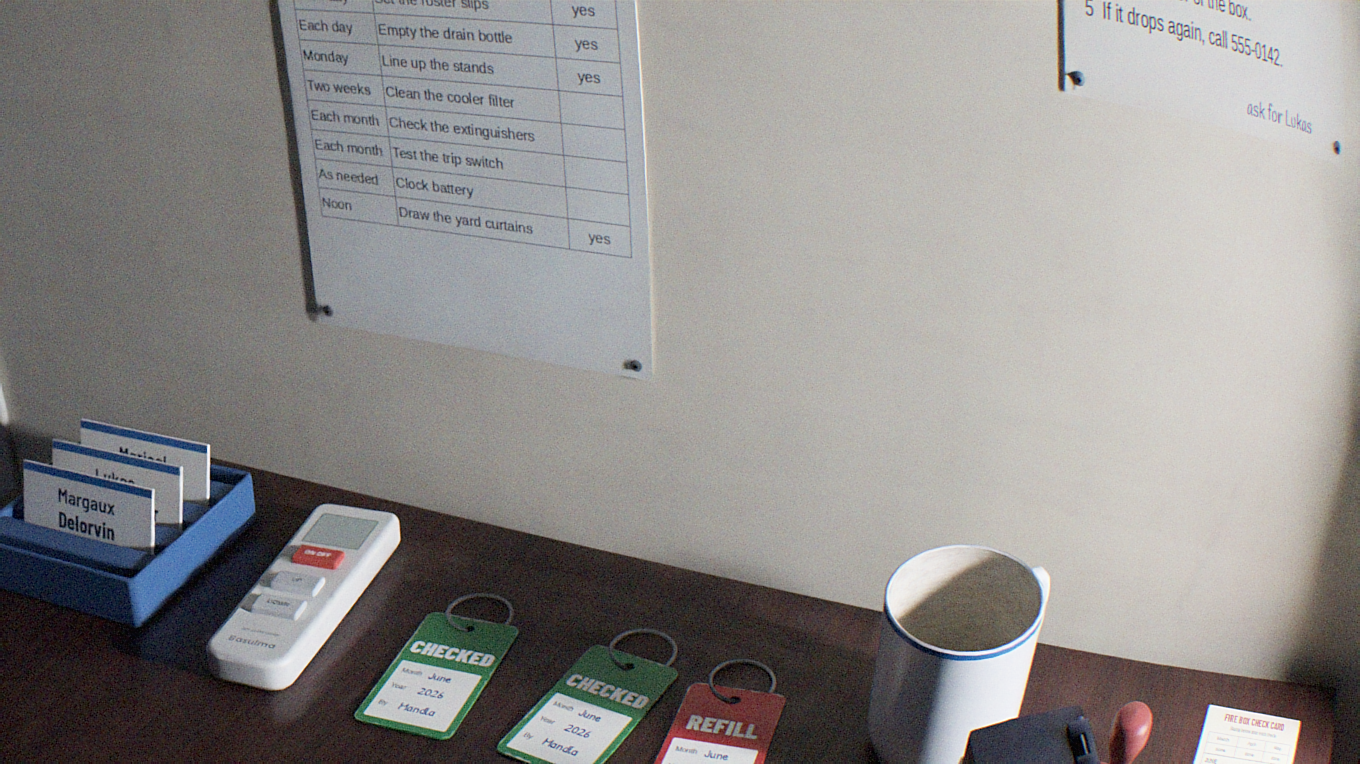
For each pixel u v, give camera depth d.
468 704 0.779
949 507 0.739
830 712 0.708
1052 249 0.652
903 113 0.686
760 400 0.798
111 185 1.042
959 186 0.678
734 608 0.803
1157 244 0.605
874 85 0.691
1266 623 0.588
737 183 0.762
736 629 0.786
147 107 0.997
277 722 0.798
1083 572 0.688
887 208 0.710
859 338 0.745
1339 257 0.501
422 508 0.954
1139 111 0.591
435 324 0.918
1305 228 0.522
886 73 0.685
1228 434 0.596
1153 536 0.648
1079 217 0.635
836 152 0.718
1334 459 0.527
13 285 1.140
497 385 0.908
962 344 0.705
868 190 0.714
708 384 0.816
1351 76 0.460
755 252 0.769
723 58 0.741
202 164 0.987
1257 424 0.578
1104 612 0.683
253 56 0.930
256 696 0.821
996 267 0.678
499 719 0.766
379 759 0.758
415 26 0.850
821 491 0.791
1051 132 0.632
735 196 0.765
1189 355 0.607
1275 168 0.531
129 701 0.835
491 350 0.900
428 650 0.826
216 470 0.976
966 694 0.603
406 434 0.966
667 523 0.865
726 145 0.758
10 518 0.965
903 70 0.678
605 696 0.761
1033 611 0.625
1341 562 0.527
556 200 0.835
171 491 0.931
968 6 0.641
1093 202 0.627
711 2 0.734
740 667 0.758
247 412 1.044
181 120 0.984
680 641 0.789
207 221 1.002
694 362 0.817
